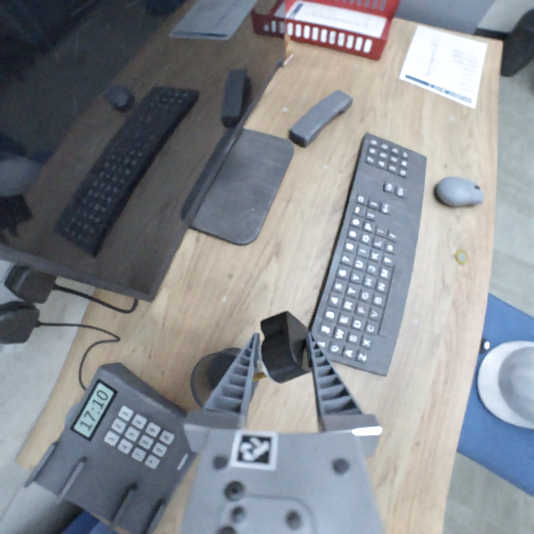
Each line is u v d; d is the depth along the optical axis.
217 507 0.068
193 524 0.064
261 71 0.379
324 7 0.665
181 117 0.246
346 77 0.566
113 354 0.405
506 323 0.629
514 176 1.279
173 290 0.433
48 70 0.113
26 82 0.107
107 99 0.155
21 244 0.132
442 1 0.599
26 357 0.326
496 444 0.547
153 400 0.347
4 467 0.345
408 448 0.341
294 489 0.073
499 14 1.462
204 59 0.236
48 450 0.295
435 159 0.488
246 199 0.461
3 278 0.230
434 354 0.382
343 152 0.498
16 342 0.243
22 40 0.101
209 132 0.313
